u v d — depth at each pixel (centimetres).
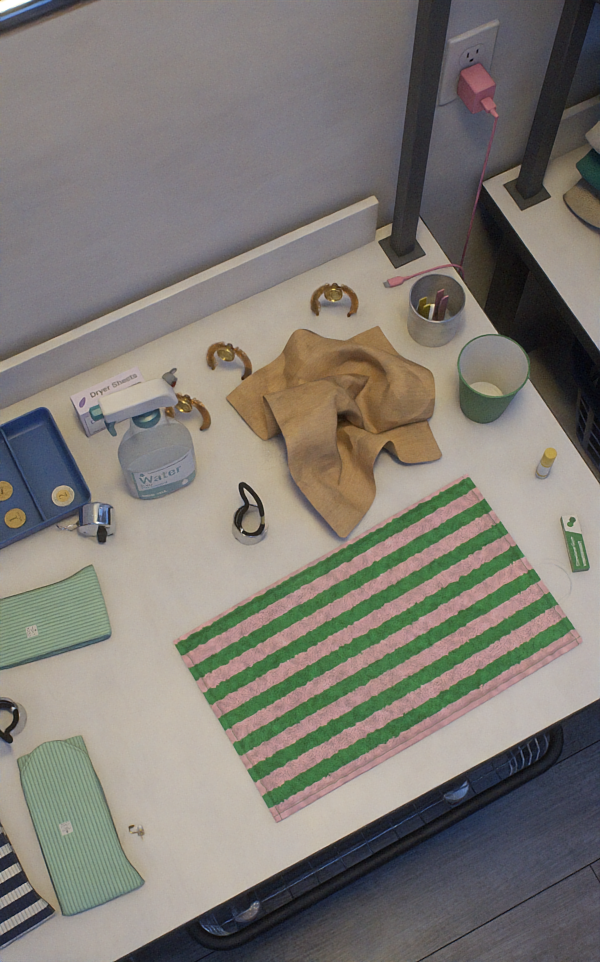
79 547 156.0
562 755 231.1
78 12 114.6
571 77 152.4
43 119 124.5
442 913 220.9
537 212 174.0
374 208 164.9
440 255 171.5
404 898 221.9
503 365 158.9
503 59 154.6
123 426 162.2
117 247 149.3
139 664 150.4
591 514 157.1
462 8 141.8
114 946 138.4
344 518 153.9
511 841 225.4
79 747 146.0
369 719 147.2
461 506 157.2
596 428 228.6
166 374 162.4
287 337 166.9
